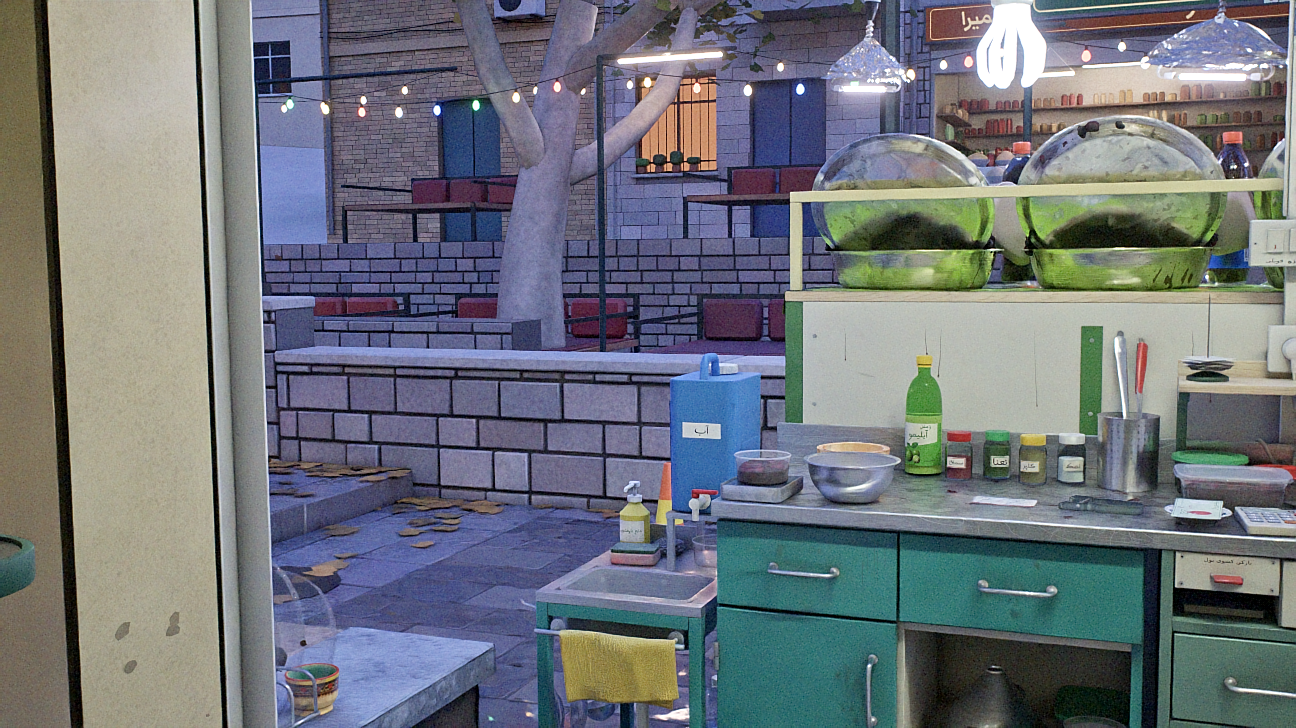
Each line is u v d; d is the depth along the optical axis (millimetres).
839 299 2652
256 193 1448
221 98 1454
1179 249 2488
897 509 2172
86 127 1214
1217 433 2404
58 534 1208
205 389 1376
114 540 1260
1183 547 1977
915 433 2484
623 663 2301
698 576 2525
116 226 1252
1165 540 1986
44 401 1201
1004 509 2163
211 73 1440
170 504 1331
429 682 2336
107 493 1250
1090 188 2455
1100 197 2489
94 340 1230
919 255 2643
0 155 1195
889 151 2556
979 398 2563
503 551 5665
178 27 1325
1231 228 2616
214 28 1442
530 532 6059
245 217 1456
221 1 1442
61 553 1209
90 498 1230
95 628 1239
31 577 870
